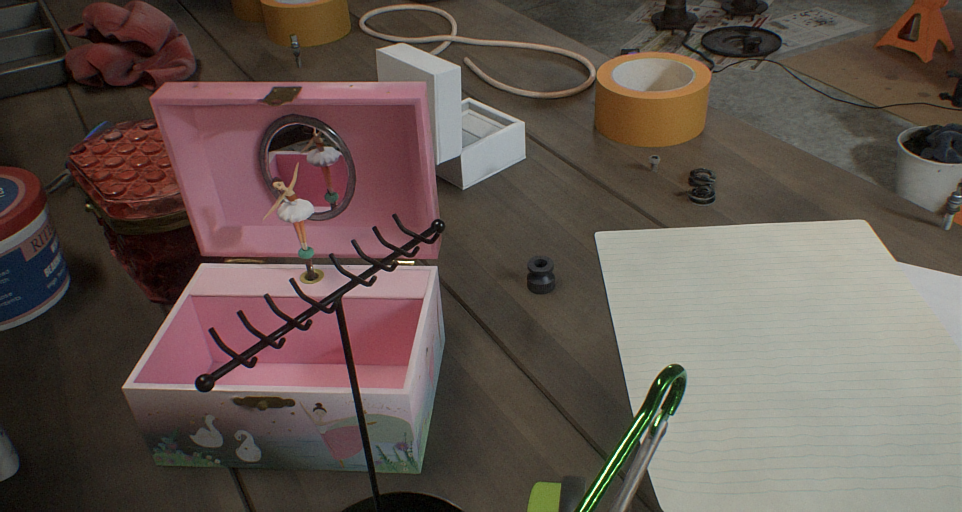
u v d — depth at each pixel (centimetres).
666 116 73.6
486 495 44.3
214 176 51.2
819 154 244.5
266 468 46.7
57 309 60.2
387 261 30.2
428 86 64.3
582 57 92.4
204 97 46.0
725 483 44.0
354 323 50.5
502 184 71.5
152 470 47.2
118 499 45.6
